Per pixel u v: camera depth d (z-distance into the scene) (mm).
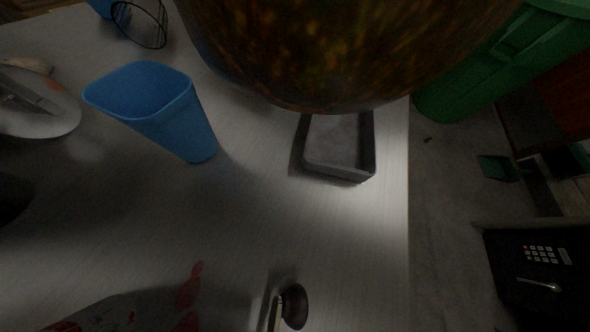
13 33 278
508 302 928
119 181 185
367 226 189
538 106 1485
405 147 254
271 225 179
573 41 940
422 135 1513
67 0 1113
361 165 225
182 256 157
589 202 1079
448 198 1222
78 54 274
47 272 144
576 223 777
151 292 143
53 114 181
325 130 249
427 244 1045
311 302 151
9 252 149
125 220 167
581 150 1132
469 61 1213
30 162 186
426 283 941
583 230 802
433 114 1579
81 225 162
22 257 148
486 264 1028
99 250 154
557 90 1416
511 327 894
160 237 163
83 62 267
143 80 148
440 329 852
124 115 142
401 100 310
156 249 158
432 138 1508
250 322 140
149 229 165
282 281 156
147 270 150
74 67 259
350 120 265
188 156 179
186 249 160
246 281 153
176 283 148
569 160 1160
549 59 1021
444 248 1045
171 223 170
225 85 279
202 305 142
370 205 202
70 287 141
